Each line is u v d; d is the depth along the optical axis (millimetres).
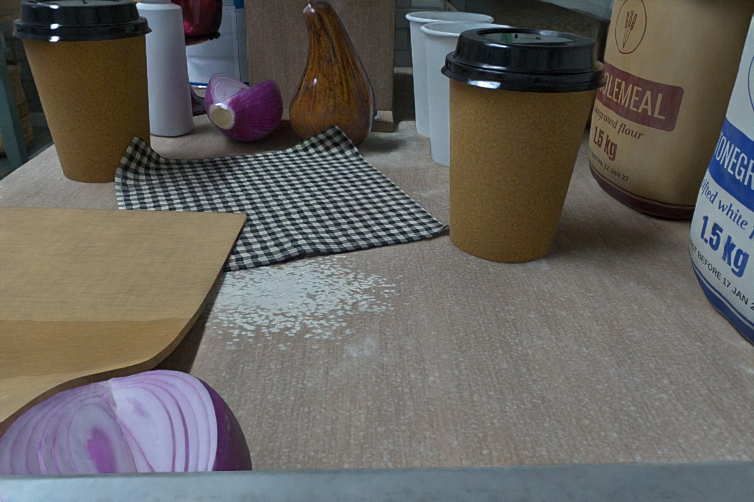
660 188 431
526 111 334
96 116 457
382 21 619
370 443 244
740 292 304
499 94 333
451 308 335
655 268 383
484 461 238
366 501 91
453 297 345
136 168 490
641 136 431
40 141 2176
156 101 576
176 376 189
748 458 243
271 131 575
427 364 291
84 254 369
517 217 367
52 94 448
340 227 420
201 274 350
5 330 298
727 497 94
